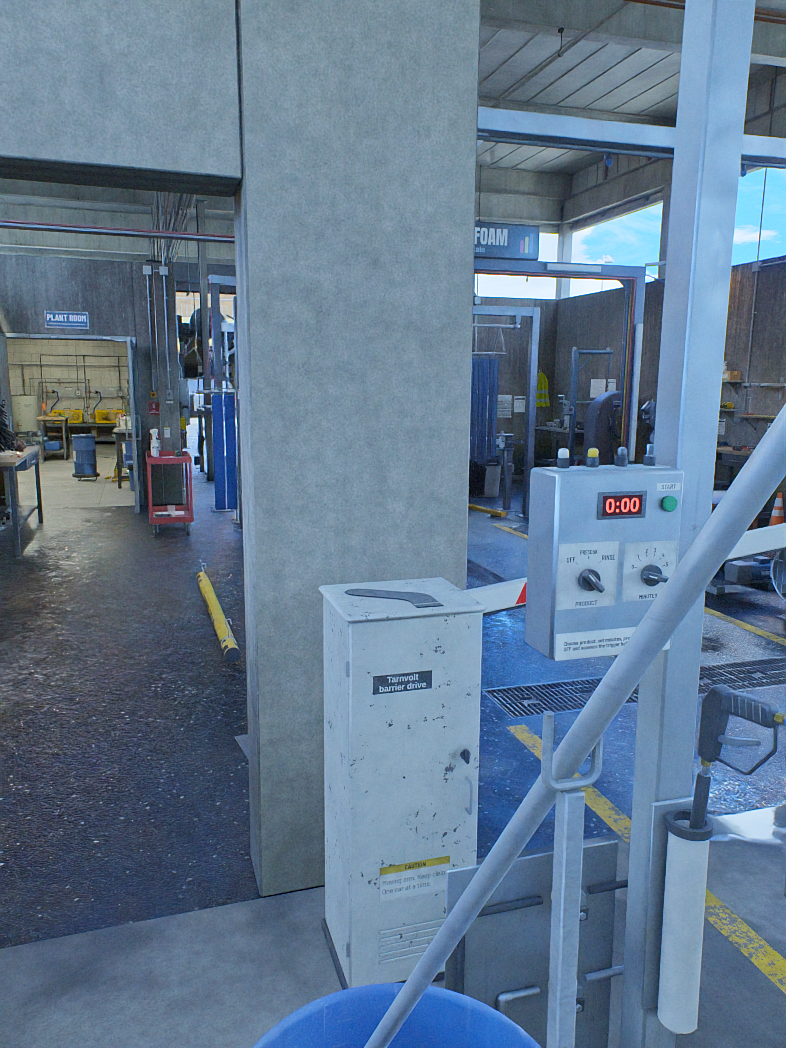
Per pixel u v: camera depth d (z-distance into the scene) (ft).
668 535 4.884
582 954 6.187
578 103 34.426
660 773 5.626
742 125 4.969
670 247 5.236
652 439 31.887
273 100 7.349
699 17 4.906
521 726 12.935
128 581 22.002
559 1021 2.489
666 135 10.732
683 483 5.282
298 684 8.361
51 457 55.922
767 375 31.496
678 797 5.708
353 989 4.261
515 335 46.189
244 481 8.392
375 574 8.411
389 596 7.167
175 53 7.053
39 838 9.758
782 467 1.737
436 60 7.721
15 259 32.292
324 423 7.981
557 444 46.980
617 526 4.767
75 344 67.177
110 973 7.577
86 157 6.981
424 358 8.176
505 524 31.173
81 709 13.510
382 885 7.109
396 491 8.326
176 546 26.630
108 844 9.628
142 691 14.287
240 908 8.479
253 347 7.656
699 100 4.927
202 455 47.454
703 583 1.943
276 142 7.415
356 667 6.691
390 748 6.910
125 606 19.592
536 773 11.403
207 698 13.984
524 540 28.060
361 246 7.800
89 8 6.812
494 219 45.137
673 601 1.988
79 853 9.451
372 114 7.627
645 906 5.766
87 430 68.555
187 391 35.552
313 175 7.559
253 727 8.590
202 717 13.202
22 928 8.191
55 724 12.929
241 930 8.148
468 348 8.298
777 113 31.101
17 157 6.843
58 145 6.905
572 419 39.751
